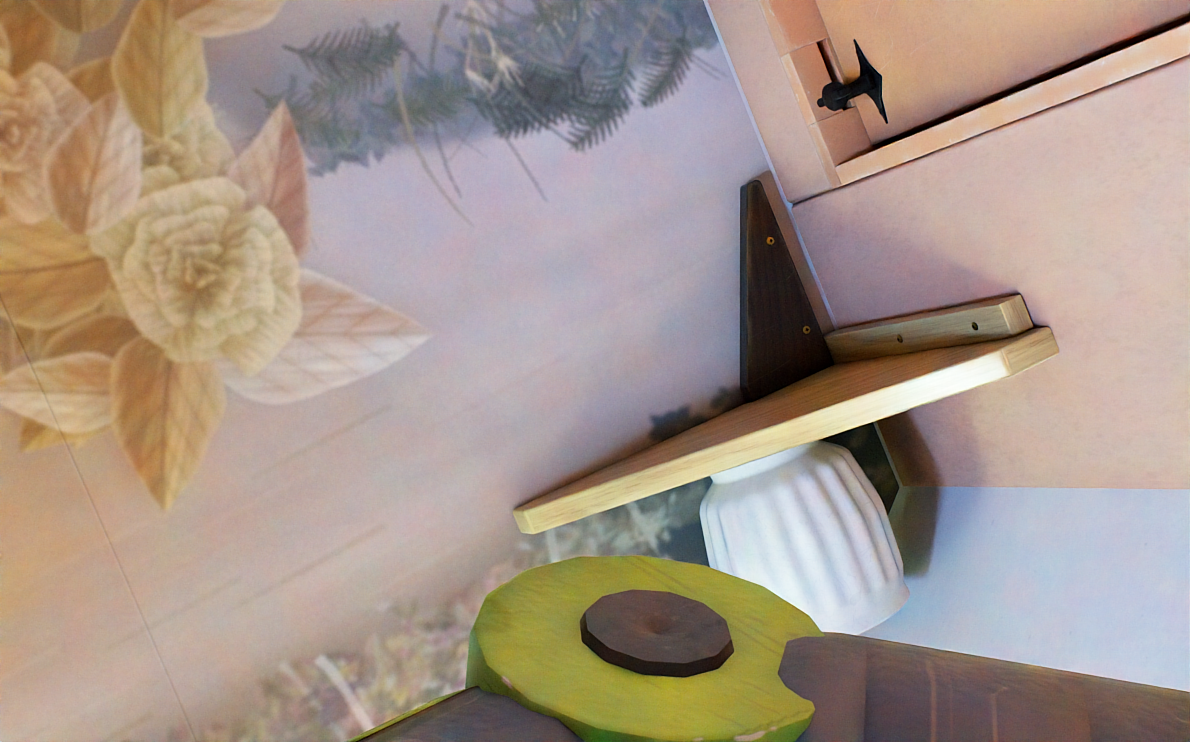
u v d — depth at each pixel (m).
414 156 1.207
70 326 1.131
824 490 1.138
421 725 0.060
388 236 1.198
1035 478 1.125
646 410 1.249
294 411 1.171
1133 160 0.909
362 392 1.186
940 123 1.087
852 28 1.166
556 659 0.063
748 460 1.108
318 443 1.175
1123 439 1.018
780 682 0.063
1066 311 1.017
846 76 1.198
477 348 1.213
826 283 1.282
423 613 1.190
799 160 1.244
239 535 1.156
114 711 1.126
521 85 1.234
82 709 1.120
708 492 1.185
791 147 1.247
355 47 1.199
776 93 1.235
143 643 1.133
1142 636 0.958
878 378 1.112
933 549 1.215
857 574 1.135
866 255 1.209
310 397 1.175
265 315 1.169
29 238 1.127
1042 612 1.056
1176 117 0.867
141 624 1.134
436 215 1.209
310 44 1.190
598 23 1.255
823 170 1.217
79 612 1.123
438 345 1.204
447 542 1.198
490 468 1.211
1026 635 1.061
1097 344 1.003
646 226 1.257
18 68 1.131
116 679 1.127
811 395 1.163
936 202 1.098
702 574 0.071
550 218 1.235
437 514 1.197
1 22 1.130
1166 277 0.923
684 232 1.266
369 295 1.192
